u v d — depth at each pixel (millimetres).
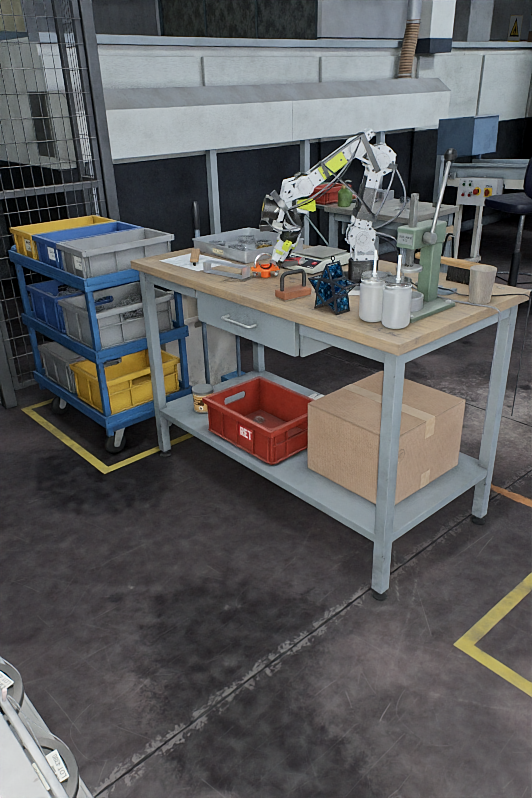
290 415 2592
